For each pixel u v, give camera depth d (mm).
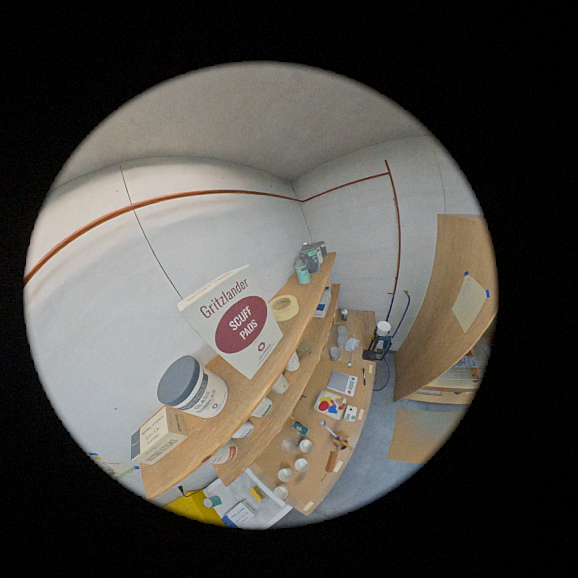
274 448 361
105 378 106
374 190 418
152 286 227
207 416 155
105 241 124
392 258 593
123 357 158
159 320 240
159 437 83
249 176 431
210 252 343
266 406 324
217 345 178
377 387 769
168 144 125
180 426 133
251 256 469
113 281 152
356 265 858
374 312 895
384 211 459
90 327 103
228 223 381
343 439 251
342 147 298
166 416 130
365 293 927
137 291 199
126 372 155
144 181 152
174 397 119
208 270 342
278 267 606
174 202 235
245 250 445
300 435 395
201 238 316
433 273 343
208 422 153
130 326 183
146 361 201
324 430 369
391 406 496
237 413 164
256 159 379
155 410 181
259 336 250
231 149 266
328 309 725
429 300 403
